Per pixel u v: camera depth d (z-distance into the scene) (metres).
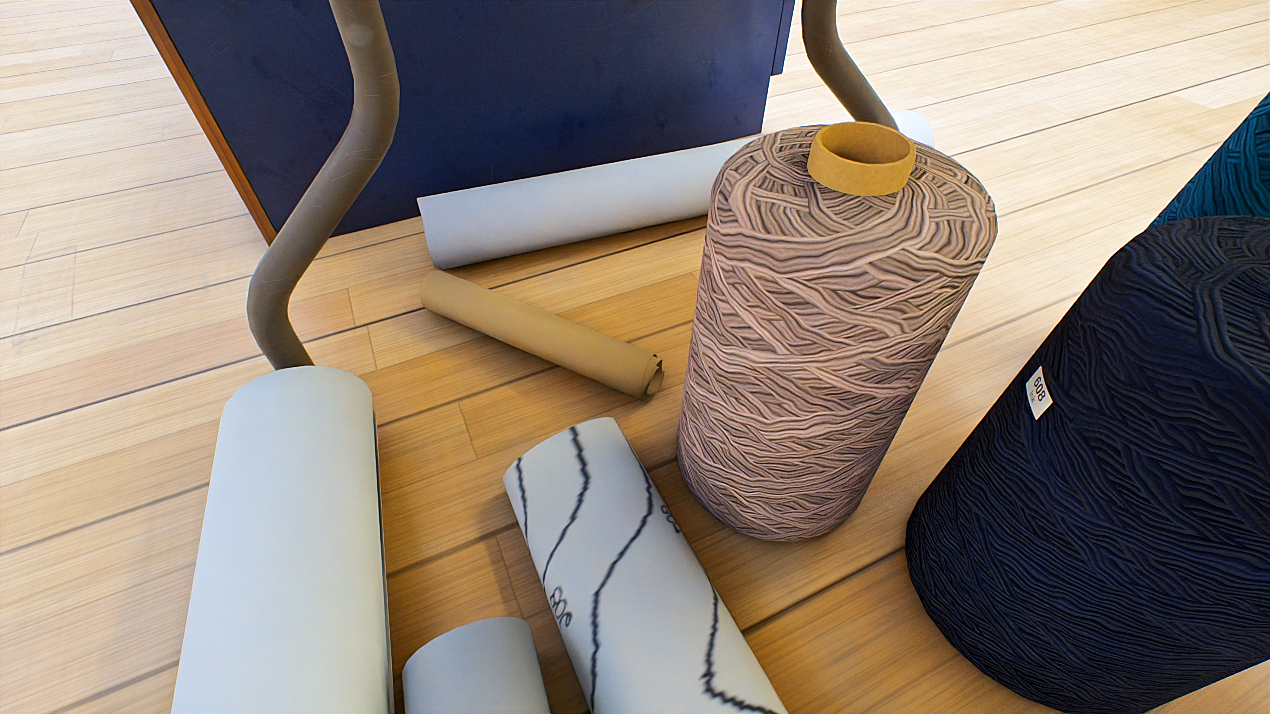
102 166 0.755
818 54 0.427
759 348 0.273
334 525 0.320
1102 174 0.709
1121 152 0.746
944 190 0.252
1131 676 0.268
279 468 0.334
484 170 0.660
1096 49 0.991
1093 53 0.979
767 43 0.706
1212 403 0.188
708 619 0.317
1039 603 0.274
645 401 0.467
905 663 0.337
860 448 0.311
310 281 0.586
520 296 0.566
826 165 0.247
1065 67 0.939
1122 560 0.232
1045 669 0.294
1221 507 0.196
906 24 1.090
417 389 0.486
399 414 0.468
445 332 0.533
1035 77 0.913
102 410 0.474
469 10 0.547
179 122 0.841
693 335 0.335
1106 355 0.220
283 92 0.528
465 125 0.617
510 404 0.473
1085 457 0.232
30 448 0.449
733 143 0.639
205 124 0.519
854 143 0.271
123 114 0.862
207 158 0.766
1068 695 0.299
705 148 0.632
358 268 0.600
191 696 0.260
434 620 0.357
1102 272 0.240
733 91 0.731
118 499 0.418
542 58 0.605
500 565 0.380
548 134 0.664
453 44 0.561
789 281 0.241
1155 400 0.203
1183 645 0.240
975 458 0.305
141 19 0.455
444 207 0.559
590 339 0.468
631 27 0.623
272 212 0.593
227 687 0.257
